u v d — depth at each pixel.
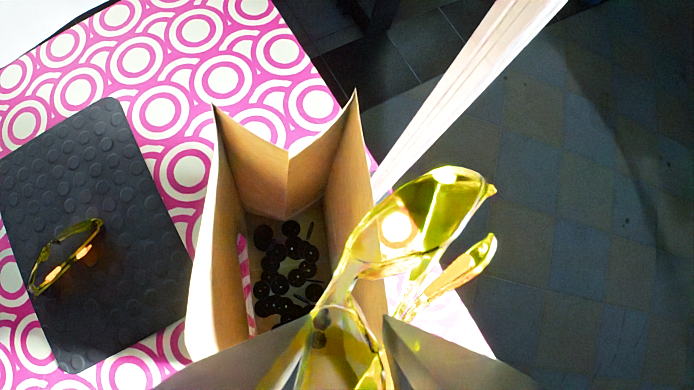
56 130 0.512
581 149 1.615
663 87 1.801
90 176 0.506
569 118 1.641
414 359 0.094
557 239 1.503
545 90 1.655
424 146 0.329
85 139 0.516
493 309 1.405
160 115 0.543
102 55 0.550
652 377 1.432
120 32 0.562
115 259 0.488
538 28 0.167
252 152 0.256
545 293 1.447
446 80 0.232
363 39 1.578
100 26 0.560
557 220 1.521
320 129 0.570
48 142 0.506
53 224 0.484
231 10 0.595
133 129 0.533
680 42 1.922
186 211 0.519
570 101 1.664
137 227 0.502
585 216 1.546
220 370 0.081
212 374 0.079
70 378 0.446
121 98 0.540
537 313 1.425
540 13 0.147
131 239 0.497
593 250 1.517
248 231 0.524
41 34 0.529
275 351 0.097
